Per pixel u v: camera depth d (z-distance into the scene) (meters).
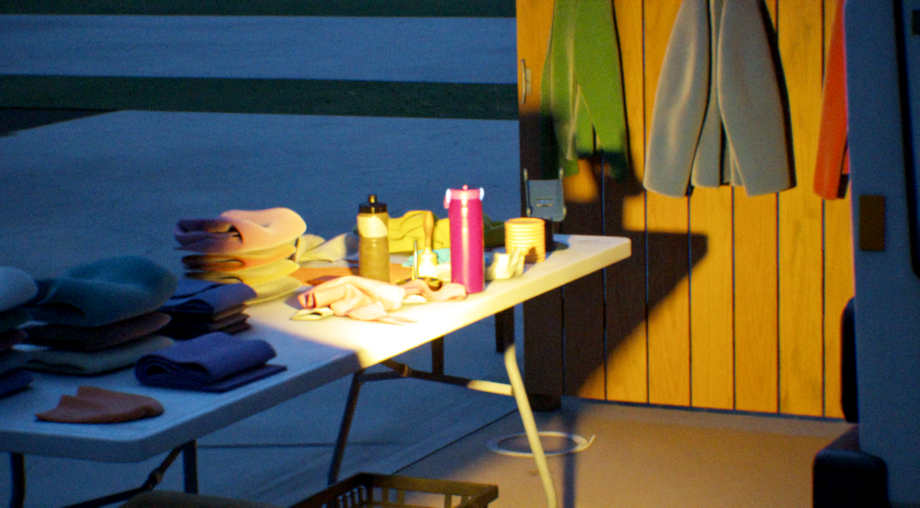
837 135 7.134
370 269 5.867
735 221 7.461
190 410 4.654
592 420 7.725
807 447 7.310
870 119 4.422
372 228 5.850
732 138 7.215
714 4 7.225
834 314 7.374
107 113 17.539
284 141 15.535
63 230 12.001
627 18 7.506
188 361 4.824
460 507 5.984
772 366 7.485
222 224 5.678
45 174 14.182
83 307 4.936
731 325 7.521
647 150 7.547
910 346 4.458
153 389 4.847
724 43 7.158
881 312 4.471
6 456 7.445
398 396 8.136
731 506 6.677
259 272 5.770
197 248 5.704
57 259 11.126
